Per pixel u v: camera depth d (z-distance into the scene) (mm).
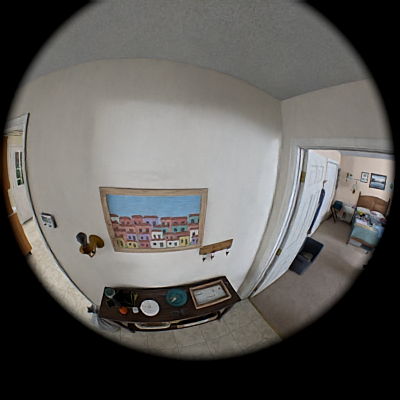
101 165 441
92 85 364
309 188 753
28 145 224
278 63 376
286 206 713
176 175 563
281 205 768
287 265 1054
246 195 721
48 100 256
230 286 643
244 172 692
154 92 481
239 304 775
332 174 1935
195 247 623
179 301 493
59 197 354
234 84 608
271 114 730
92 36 175
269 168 768
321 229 1933
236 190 688
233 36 289
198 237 626
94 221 441
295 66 343
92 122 400
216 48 379
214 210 655
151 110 490
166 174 548
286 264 1002
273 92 668
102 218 457
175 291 582
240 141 658
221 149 624
